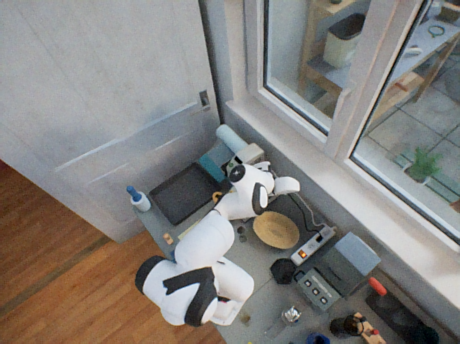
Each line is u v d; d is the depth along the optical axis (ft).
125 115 4.580
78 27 3.324
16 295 7.124
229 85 4.917
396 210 3.886
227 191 5.222
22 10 2.965
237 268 3.372
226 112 5.732
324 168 4.348
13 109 3.638
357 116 3.436
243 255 4.645
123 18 3.502
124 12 3.457
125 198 6.201
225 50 4.325
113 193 5.873
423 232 3.716
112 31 3.549
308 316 4.143
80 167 4.903
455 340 4.029
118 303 6.835
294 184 3.646
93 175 5.199
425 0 2.256
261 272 4.495
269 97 4.683
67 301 6.953
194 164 5.423
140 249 7.432
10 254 7.661
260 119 4.901
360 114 3.379
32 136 4.043
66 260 7.453
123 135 4.865
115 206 6.231
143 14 3.585
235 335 4.105
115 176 5.528
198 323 2.252
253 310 4.243
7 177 8.896
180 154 6.039
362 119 3.402
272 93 4.698
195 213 5.067
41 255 7.575
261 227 4.836
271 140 4.674
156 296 2.321
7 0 2.836
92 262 7.370
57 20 3.164
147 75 4.256
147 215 5.126
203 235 2.455
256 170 3.349
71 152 4.588
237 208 3.272
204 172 5.255
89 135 4.523
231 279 3.250
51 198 8.396
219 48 4.432
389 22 2.442
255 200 3.173
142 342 6.393
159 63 4.209
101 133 4.612
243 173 3.190
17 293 7.146
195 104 5.178
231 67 4.519
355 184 4.179
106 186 5.609
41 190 8.559
